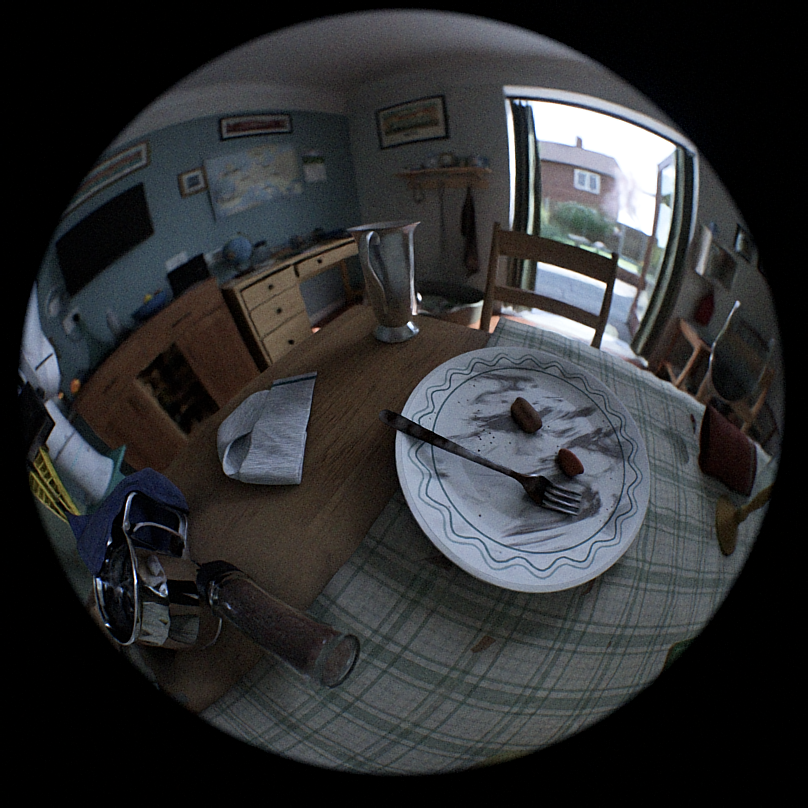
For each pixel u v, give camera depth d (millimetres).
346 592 123
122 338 533
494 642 86
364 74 561
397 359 309
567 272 3053
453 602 113
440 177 1332
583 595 92
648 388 209
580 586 98
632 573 83
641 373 228
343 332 376
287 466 193
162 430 791
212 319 923
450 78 547
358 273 2275
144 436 688
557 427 199
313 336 380
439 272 1999
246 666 61
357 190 1729
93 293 356
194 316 824
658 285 894
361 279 2350
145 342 617
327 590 124
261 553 143
